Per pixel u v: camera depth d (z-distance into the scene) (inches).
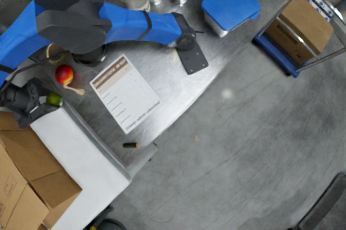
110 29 11.61
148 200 55.49
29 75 25.87
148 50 23.66
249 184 54.91
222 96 56.56
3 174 15.31
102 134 23.27
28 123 15.90
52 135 23.46
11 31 7.90
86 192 22.92
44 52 24.18
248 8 20.13
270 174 54.86
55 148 23.35
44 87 17.91
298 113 55.59
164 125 23.12
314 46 38.63
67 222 22.74
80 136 23.35
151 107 23.21
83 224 22.71
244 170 55.21
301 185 54.24
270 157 55.16
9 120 19.45
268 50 51.17
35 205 15.05
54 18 7.87
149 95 23.29
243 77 56.68
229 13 20.15
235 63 56.97
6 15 14.82
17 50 8.55
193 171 55.63
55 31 8.26
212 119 56.29
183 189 55.41
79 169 23.11
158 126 23.13
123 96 23.38
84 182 23.00
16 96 13.43
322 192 53.71
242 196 54.76
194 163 55.75
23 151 18.06
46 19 7.57
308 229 46.08
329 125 54.98
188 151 55.99
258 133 55.68
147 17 14.31
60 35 8.80
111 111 23.32
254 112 56.04
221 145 55.82
